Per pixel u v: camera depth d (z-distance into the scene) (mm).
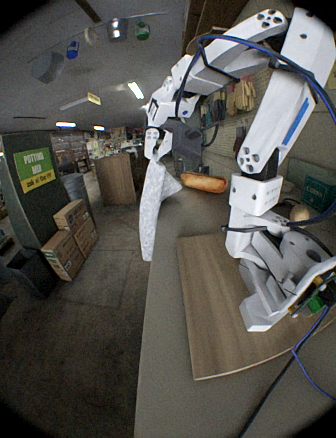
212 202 356
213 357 80
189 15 465
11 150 618
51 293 1011
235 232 134
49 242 1046
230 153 1090
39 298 936
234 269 159
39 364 435
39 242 965
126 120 7429
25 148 755
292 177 468
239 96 567
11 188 699
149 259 406
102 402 345
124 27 597
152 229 358
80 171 7186
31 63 686
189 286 147
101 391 408
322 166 300
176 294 150
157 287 160
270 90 56
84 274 1253
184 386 66
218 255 183
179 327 116
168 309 134
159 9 491
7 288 933
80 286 1122
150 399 57
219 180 374
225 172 1329
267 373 60
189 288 144
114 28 572
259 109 69
